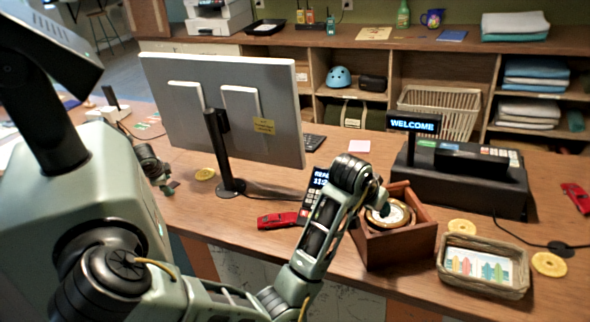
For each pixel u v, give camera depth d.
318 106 2.988
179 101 1.153
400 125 1.013
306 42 2.596
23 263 0.501
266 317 0.633
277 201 1.179
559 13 2.283
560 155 1.220
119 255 0.479
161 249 0.638
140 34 3.174
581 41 2.036
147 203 0.649
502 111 2.370
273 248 1.015
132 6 3.069
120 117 1.813
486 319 0.790
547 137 2.708
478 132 2.870
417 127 0.995
